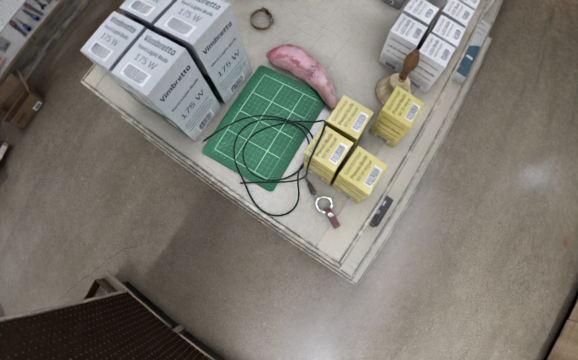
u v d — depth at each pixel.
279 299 1.377
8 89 1.478
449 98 1.004
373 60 0.658
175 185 1.496
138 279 1.413
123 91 0.669
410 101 0.513
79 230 1.470
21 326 0.629
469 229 1.401
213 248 1.432
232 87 0.624
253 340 1.343
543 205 1.403
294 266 1.404
